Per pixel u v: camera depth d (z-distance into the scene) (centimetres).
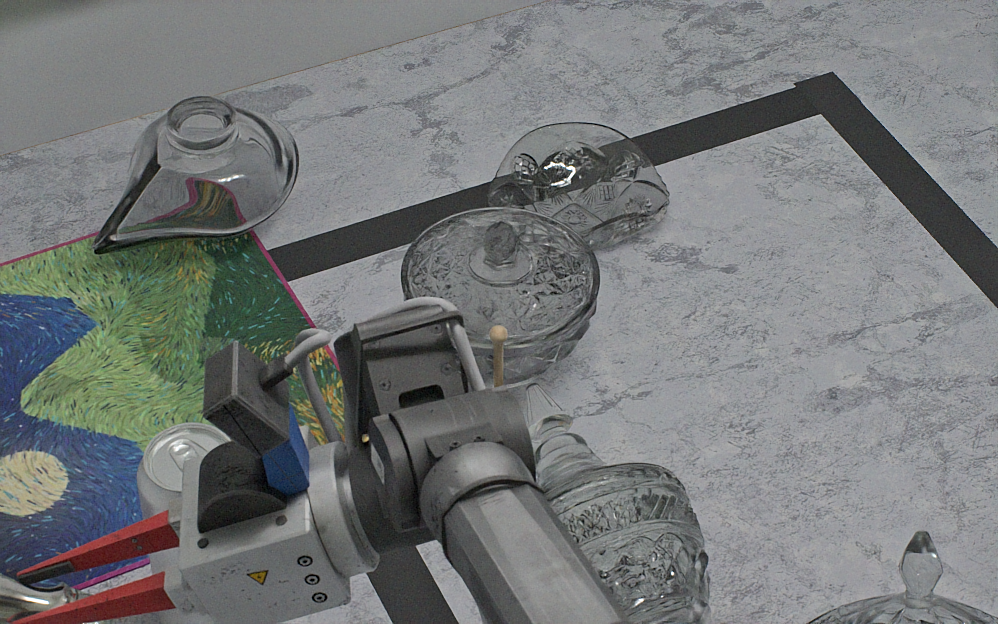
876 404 149.3
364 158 167.8
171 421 147.0
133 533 113.2
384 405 105.5
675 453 145.7
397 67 176.2
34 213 162.7
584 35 179.7
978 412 148.8
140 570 137.8
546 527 92.6
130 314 154.6
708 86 174.9
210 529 107.9
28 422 146.8
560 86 174.7
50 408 147.8
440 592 136.8
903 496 143.2
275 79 174.9
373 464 103.9
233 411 102.2
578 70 176.2
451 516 95.0
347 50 176.6
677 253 160.3
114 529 140.0
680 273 158.7
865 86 175.1
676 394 149.7
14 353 151.6
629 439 146.6
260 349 152.1
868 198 165.1
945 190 165.9
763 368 151.7
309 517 106.5
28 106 165.5
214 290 156.5
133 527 113.6
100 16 162.9
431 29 179.2
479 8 180.1
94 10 162.2
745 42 179.3
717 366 151.8
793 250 160.7
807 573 138.3
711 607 136.2
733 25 181.0
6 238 160.6
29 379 149.7
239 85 173.8
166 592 109.1
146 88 169.6
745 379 150.9
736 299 156.7
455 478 96.4
